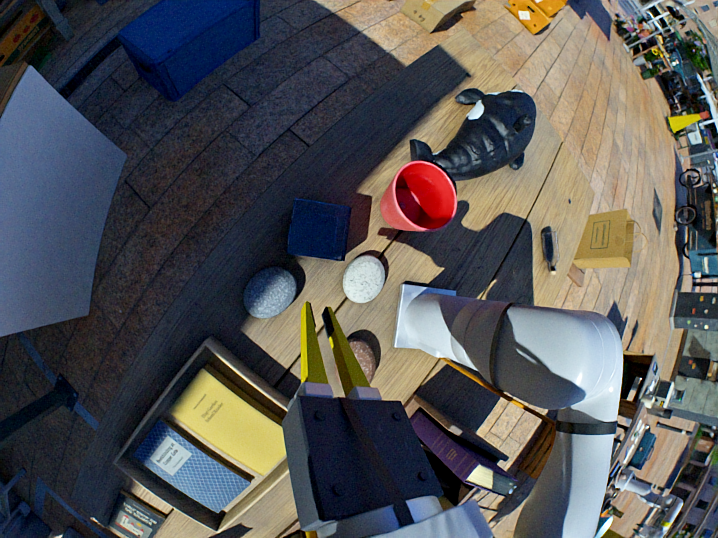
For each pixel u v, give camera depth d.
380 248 0.481
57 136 0.473
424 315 0.414
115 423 0.329
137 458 0.322
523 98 0.494
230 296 0.410
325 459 0.118
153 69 0.762
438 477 0.457
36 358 0.737
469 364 0.316
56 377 0.782
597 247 0.927
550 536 0.134
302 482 0.113
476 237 0.541
